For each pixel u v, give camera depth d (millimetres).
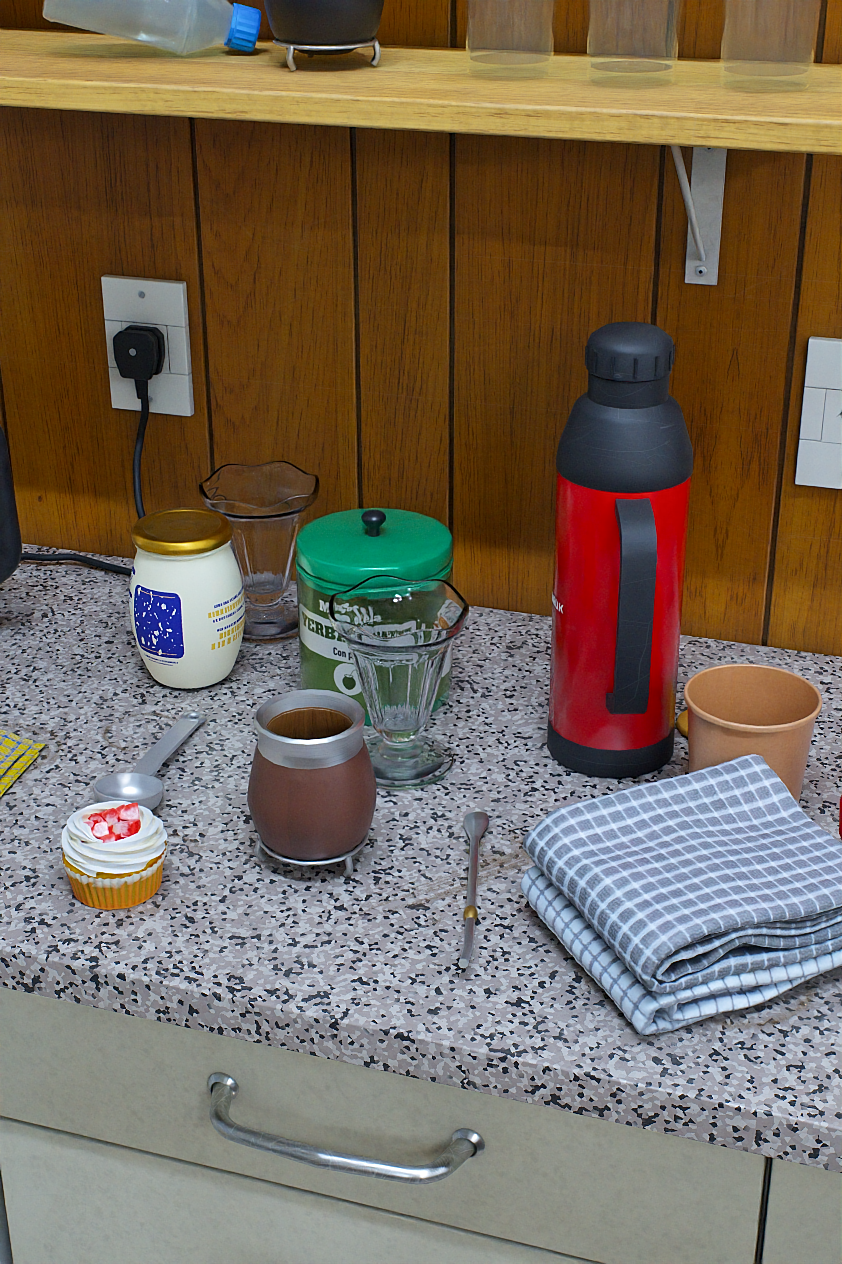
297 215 1404
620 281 1342
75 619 1478
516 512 1451
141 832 1099
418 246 1382
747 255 1303
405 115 1115
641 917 981
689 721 1177
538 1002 1019
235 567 1343
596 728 1228
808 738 1160
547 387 1397
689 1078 960
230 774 1250
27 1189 1213
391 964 1051
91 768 1258
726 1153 1006
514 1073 980
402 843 1169
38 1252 1237
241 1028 1031
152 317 1473
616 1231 1057
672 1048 982
